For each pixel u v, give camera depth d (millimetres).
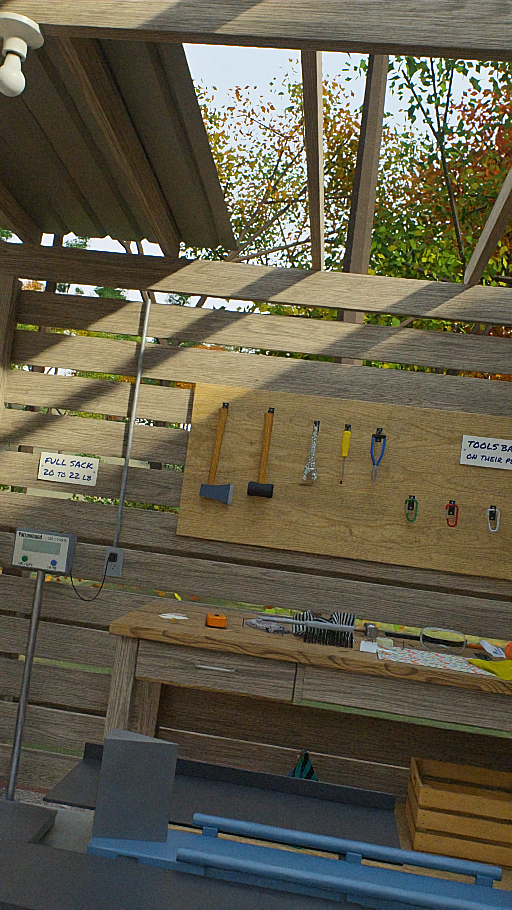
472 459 2854
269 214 27821
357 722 2863
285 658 2317
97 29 1557
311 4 1503
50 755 2983
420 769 2644
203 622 2585
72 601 3012
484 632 2833
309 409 2939
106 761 1166
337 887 1073
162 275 3011
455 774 2653
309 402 2941
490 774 2641
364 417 2914
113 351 3058
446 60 11584
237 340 3006
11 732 3006
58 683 2998
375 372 2938
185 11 1531
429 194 19994
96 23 1550
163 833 1174
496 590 2838
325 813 1363
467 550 2841
